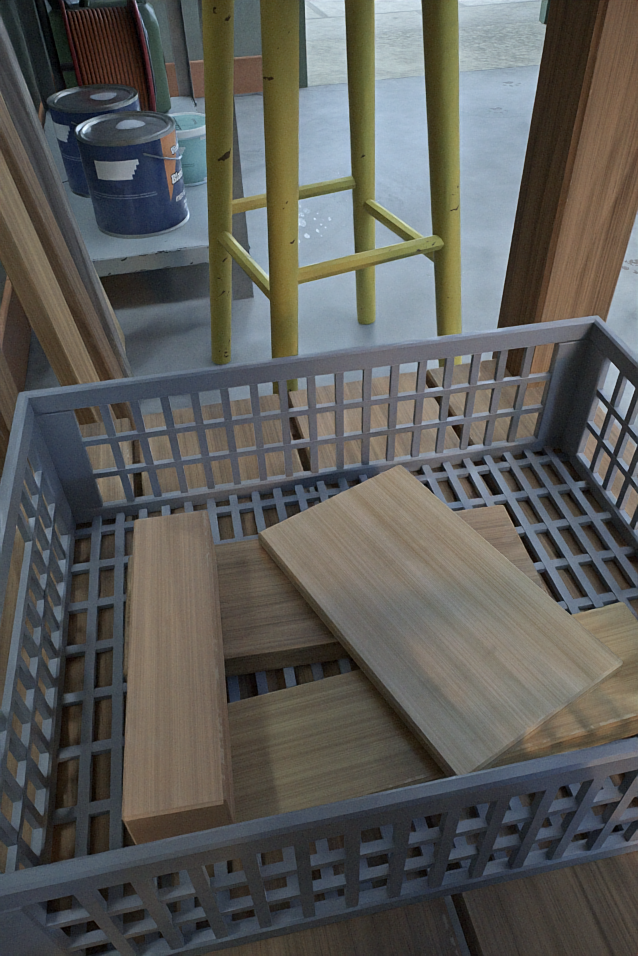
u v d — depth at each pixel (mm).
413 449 548
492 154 1682
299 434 608
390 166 1642
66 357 662
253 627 424
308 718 380
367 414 515
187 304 1192
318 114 1949
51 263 726
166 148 1097
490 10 2953
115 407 858
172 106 1698
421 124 1862
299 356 472
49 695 409
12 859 314
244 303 1189
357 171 938
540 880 344
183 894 275
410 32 2671
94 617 459
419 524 468
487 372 660
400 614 416
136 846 248
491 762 353
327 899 329
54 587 448
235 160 1048
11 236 580
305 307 1174
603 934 327
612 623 419
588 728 371
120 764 386
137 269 1128
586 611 426
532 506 526
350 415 618
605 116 488
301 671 432
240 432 604
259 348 1085
